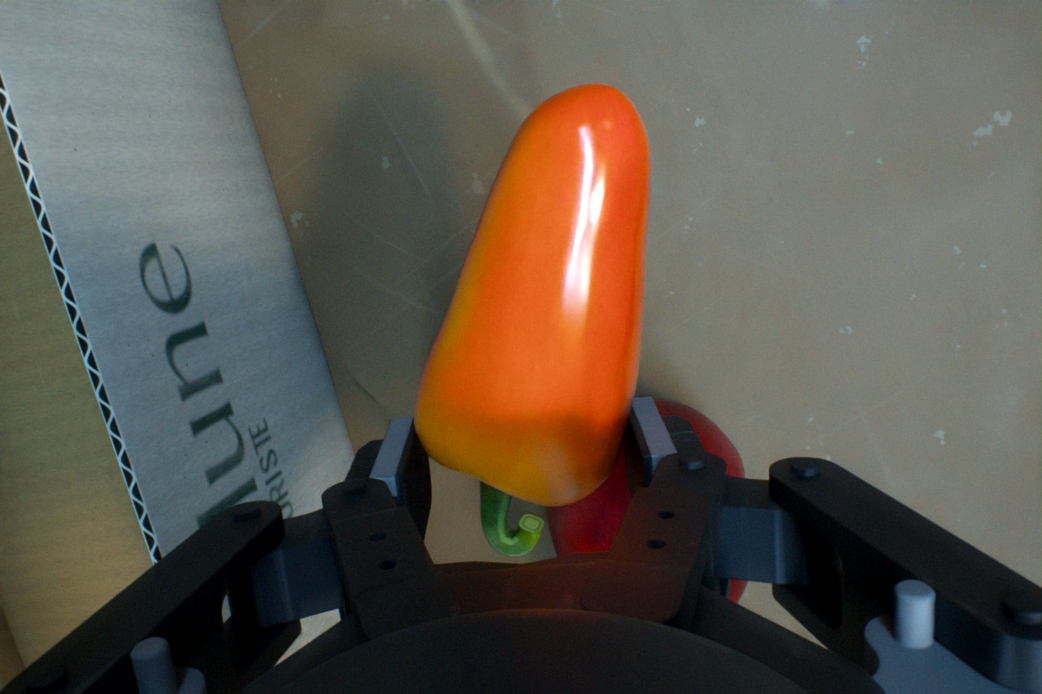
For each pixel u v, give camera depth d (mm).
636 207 168
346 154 283
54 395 322
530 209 166
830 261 258
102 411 198
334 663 76
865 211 253
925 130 245
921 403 260
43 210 191
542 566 134
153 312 217
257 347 258
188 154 245
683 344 272
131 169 220
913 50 241
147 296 216
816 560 153
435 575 118
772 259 261
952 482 263
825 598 152
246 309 257
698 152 259
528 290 168
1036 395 253
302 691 74
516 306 169
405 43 271
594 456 181
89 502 329
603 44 258
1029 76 236
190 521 214
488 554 302
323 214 289
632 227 168
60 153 198
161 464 209
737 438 275
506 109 268
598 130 162
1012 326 251
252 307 260
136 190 221
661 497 139
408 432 194
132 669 122
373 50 274
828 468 155
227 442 235
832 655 109
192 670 128
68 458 327
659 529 129
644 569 114
